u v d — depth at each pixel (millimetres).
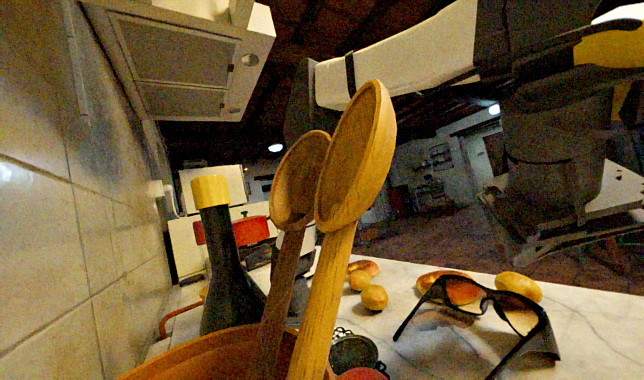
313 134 141
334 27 1673
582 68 136
